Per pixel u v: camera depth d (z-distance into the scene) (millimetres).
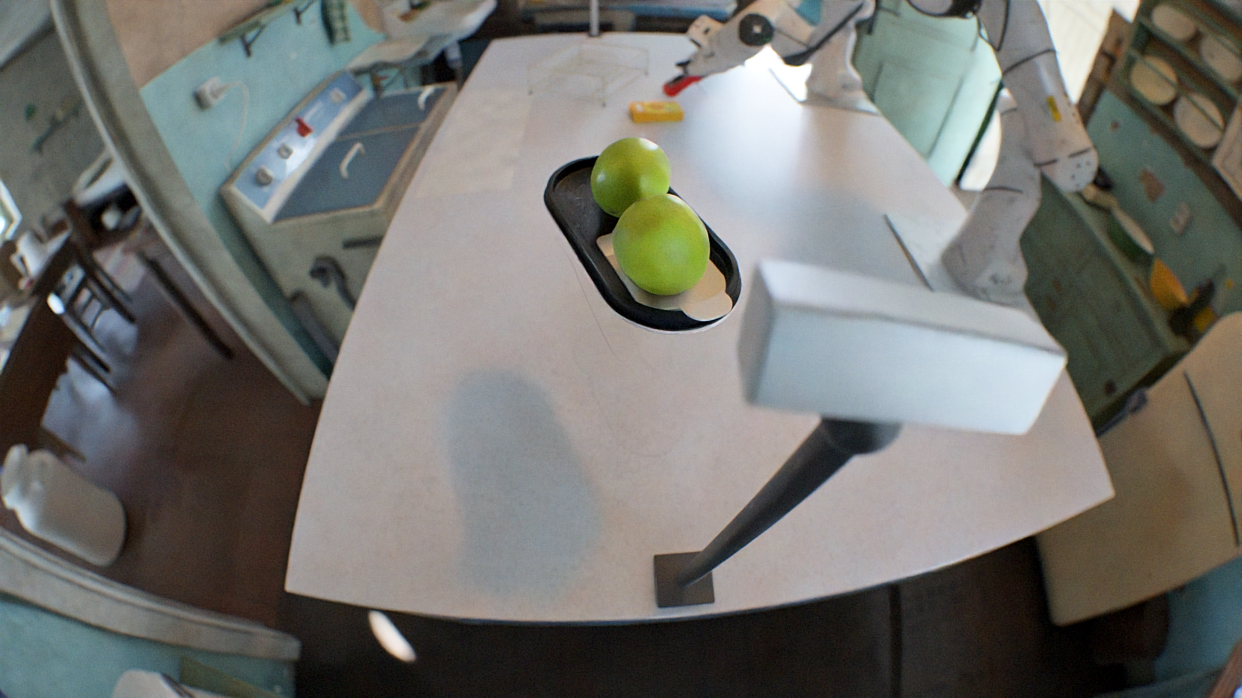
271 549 1153
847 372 93
